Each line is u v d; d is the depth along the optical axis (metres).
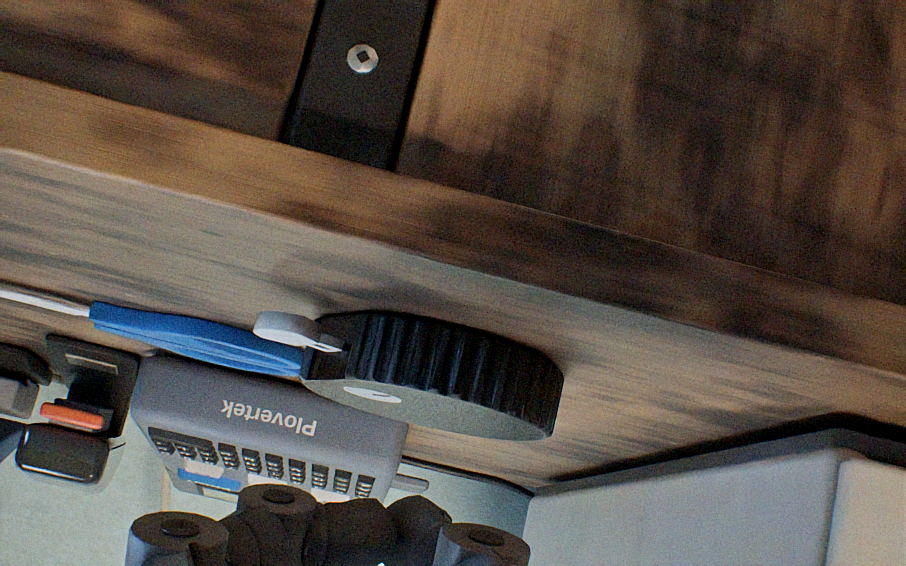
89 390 0.628
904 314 0.287
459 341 0.328
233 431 0.493
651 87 0.313
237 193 0.266
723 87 0.316
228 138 0.269
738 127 0.315
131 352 0.529
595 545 0.514
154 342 0.436
